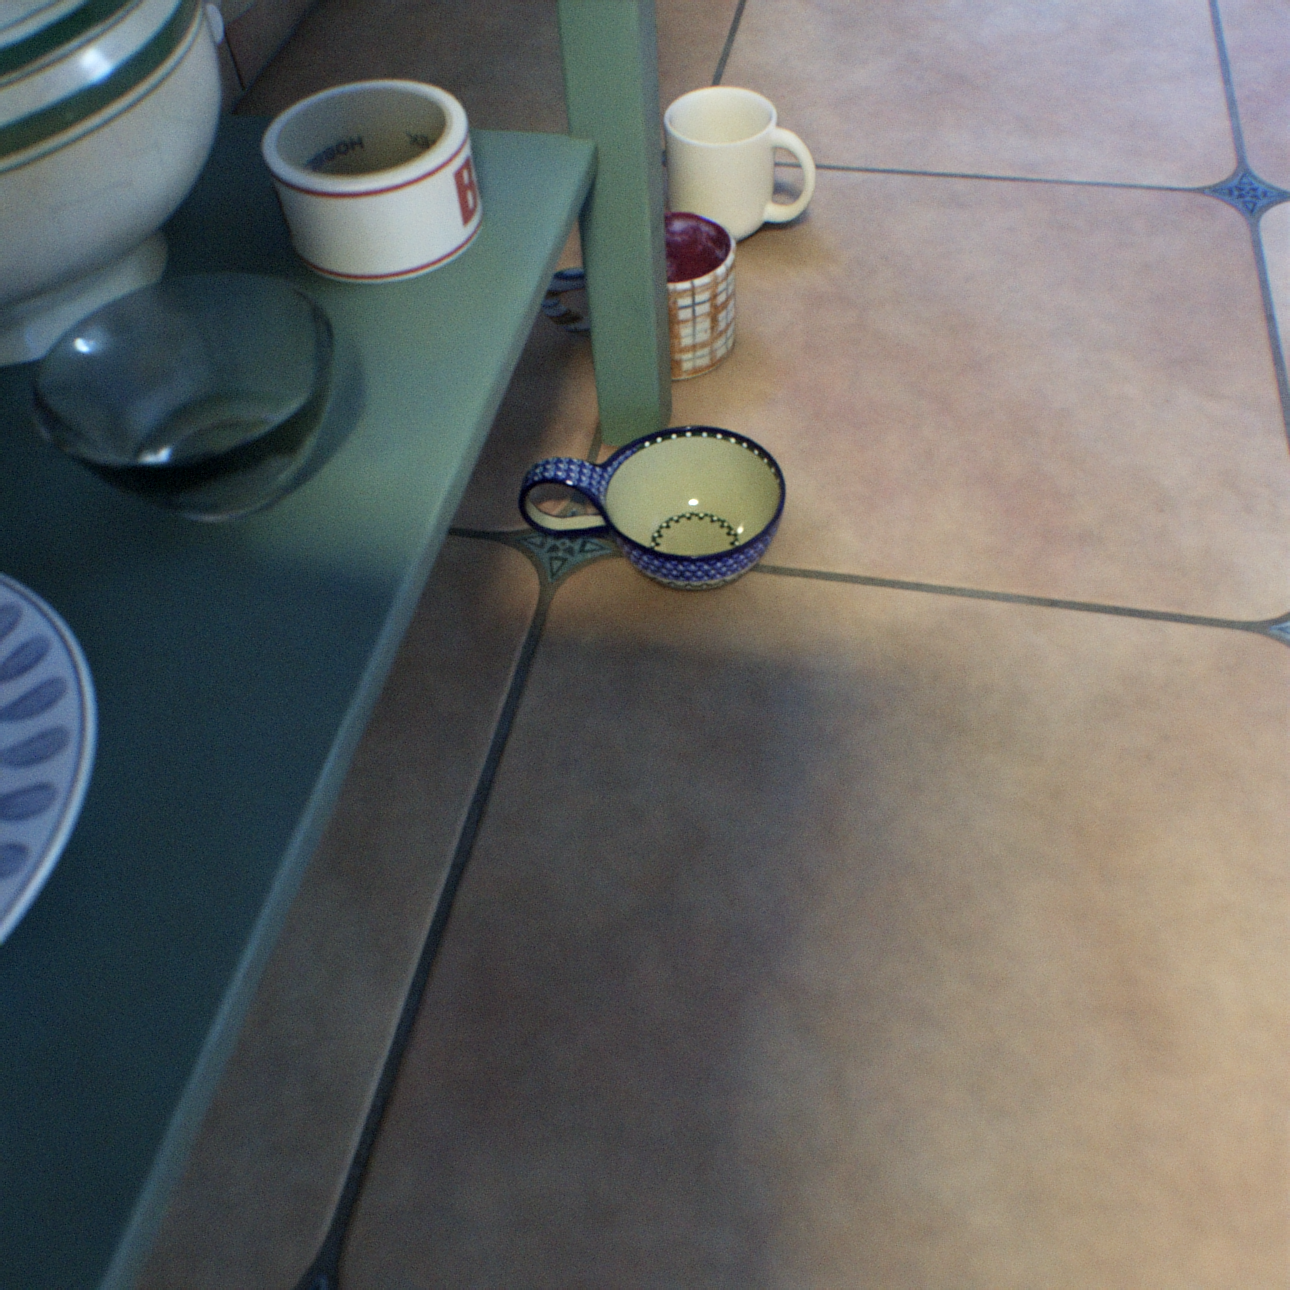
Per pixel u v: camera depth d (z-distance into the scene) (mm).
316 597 426
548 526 709
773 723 642
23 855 347
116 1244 297
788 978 554
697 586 673
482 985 560
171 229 579
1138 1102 511
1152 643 661
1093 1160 498
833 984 551
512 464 778
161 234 571
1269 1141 499
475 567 723
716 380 819
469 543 736
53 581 438
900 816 603
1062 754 620
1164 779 608
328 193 507
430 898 589
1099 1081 517
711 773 624
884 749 628
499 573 719
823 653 669
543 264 546
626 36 563
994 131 996
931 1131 508
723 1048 535
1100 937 558
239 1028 343
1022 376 804
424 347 512
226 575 435
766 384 813
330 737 388
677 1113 519
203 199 594
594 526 704
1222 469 740
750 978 555
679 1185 501
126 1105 318
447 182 524
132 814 374
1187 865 578
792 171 975
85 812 376
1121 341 821
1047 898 571
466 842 609
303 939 579
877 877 583
